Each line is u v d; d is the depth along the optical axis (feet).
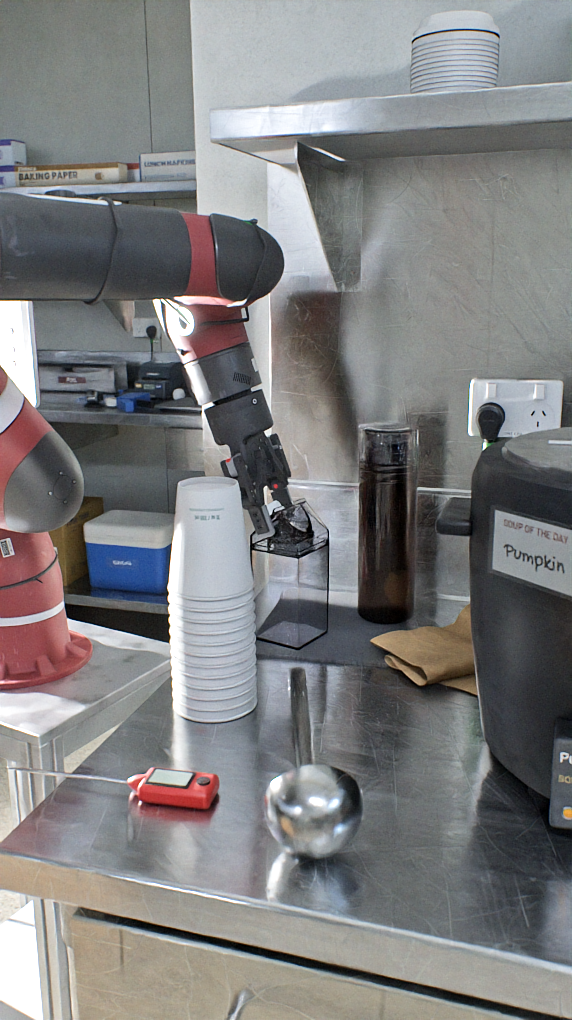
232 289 2.976
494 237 3.800
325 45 3.831
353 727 2.991
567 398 3.867
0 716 3.931
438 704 3.144
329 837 2.205
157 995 2.315
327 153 3.681
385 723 3.015
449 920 2.102
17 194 2.596
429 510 4.092
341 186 3.911
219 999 2.255
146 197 11.158
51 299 2.732
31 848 2.383
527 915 2.117
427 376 4.026
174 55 10.893
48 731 3.806
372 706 3.134
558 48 3.570
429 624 3.859
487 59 3.191
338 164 3.841
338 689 3.265
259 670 3.429
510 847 2.364
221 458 4.435
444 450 4.084
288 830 2.215
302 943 2.152
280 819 2.226
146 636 11.409
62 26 11.230
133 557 10.726
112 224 2.681
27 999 4.664
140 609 10.573
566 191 3.674
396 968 2.087
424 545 4.140
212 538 2.897
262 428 3.465
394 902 2.163
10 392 3.328
